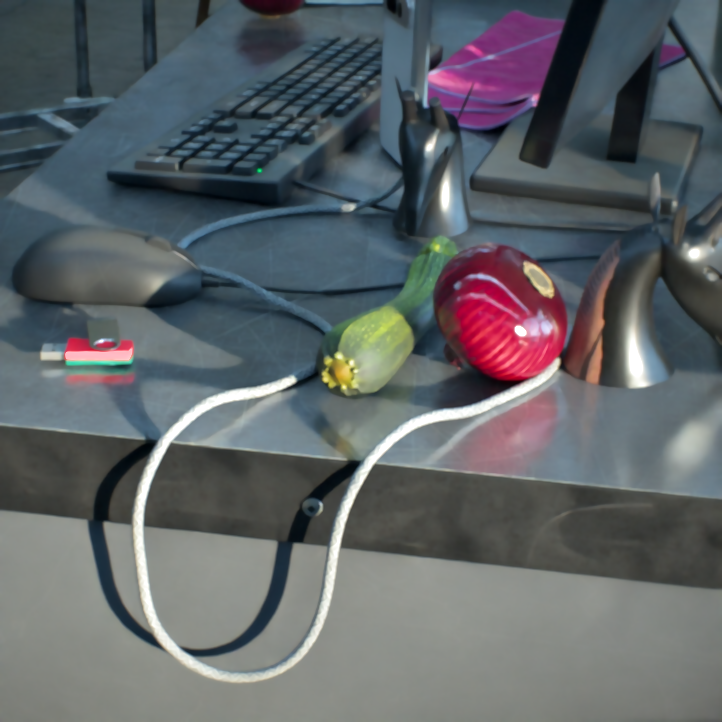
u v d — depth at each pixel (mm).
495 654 761
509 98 1289
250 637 781
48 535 775
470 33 1540
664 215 1052
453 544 732
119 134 1193
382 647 770
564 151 1135
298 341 846
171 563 770
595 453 736
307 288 916
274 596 768
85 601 789
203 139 1118
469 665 766
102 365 809
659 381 808
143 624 789
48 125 3736
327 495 732
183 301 888
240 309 884
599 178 1079
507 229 1019
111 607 788
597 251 985
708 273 789
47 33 5714
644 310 797
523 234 1011
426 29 1068
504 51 1444
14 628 804
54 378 795
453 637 760
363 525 736
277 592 766
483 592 746
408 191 949
